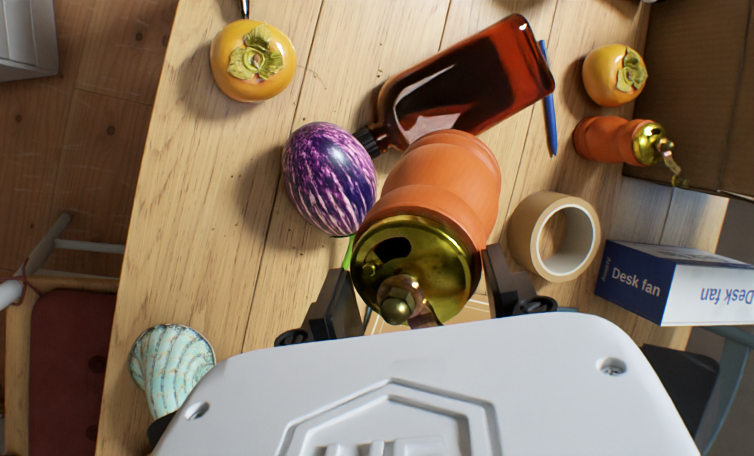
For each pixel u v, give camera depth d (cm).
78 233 111.9
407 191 19.0
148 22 110.8
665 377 10.4
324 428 8.6
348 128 50.9
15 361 69.8
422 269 17.1
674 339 68.9
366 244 17.9
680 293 52.1
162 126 45.8
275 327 51.3
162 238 47.0
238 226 49.0
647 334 67.0
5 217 106.7
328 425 8.6
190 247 47.9
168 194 46.7
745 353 88.5
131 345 47.3
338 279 17.7
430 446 7.6
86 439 71.3
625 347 8.9
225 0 46.0
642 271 55.7
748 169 44.6
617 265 59.6
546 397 8.0
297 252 51.0
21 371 70.2
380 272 17.7
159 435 12.3
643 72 53.5
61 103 107.5
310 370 10.3
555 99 57.4
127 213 114.6
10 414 70.3
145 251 46.7
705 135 50.2
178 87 45.8
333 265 52.2
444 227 17.3
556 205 53.5
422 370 9.5
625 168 60.9
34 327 67.9
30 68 86.6
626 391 7.7
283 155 43.9
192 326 48.8
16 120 105.1
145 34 111.0
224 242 48.8
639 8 59.6
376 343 10.8
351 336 17.2
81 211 111.6
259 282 50.2
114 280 73.9
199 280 48.5
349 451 7.9
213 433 9.0
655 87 57.8
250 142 48.3
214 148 47.4
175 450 8.7
